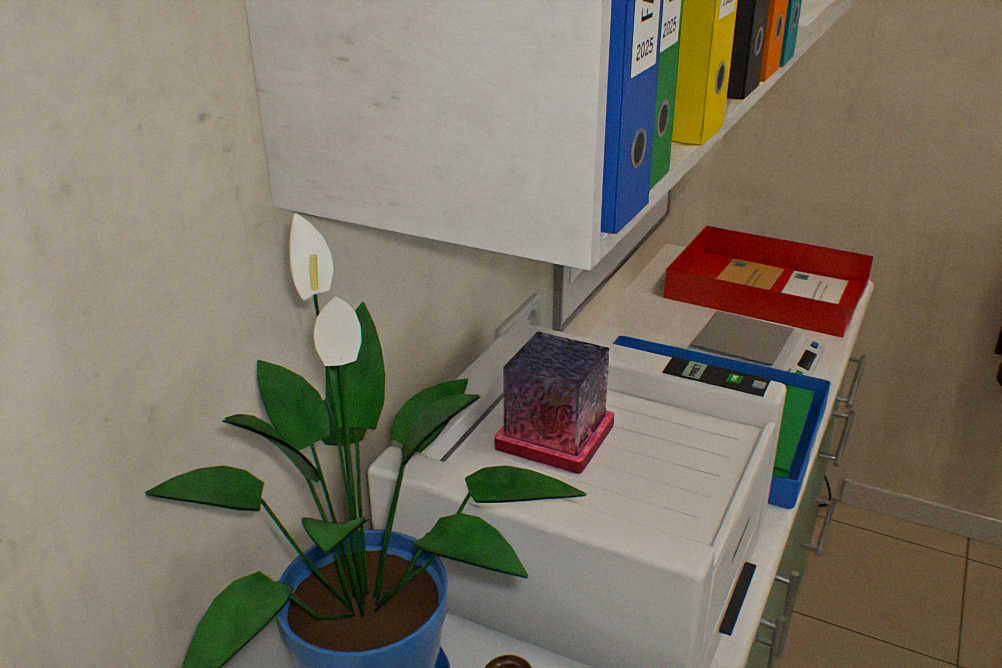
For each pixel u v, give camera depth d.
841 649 2.194
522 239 0.720
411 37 0.687
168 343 0.748
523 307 1.390
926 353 2.370
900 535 2.542
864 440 2.558
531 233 0.714
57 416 0.665
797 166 2.311
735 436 1.085
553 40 0.636
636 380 1.155
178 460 0.789
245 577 0.680
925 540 2.524
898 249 2.287
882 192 2.245
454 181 0.726
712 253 2.023
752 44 1.045
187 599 0.840
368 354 0.737
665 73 0.773
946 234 2.220
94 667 0.753
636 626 0.892
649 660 0.905
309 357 0.930
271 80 0.766
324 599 0.809
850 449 2.590
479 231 0.736
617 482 1.011
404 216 0.764
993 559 2.458
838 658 2.170
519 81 0.662
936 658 2.171
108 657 0.765
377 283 1.015
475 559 0.663
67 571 0.705
